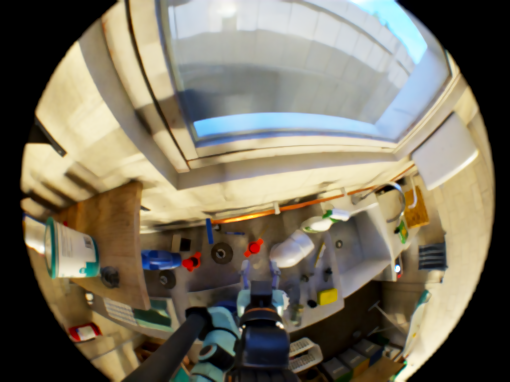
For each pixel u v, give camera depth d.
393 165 0.456
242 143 0.269
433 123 0.165
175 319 0.380
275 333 0.074
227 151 0.282
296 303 0.485
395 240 0.674
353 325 0.999
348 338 0.903
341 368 0.463
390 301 0.942
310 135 0.287
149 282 0.447
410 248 0.860
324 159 0.353
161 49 0.067
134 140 0.131
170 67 0.102
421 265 0.585
